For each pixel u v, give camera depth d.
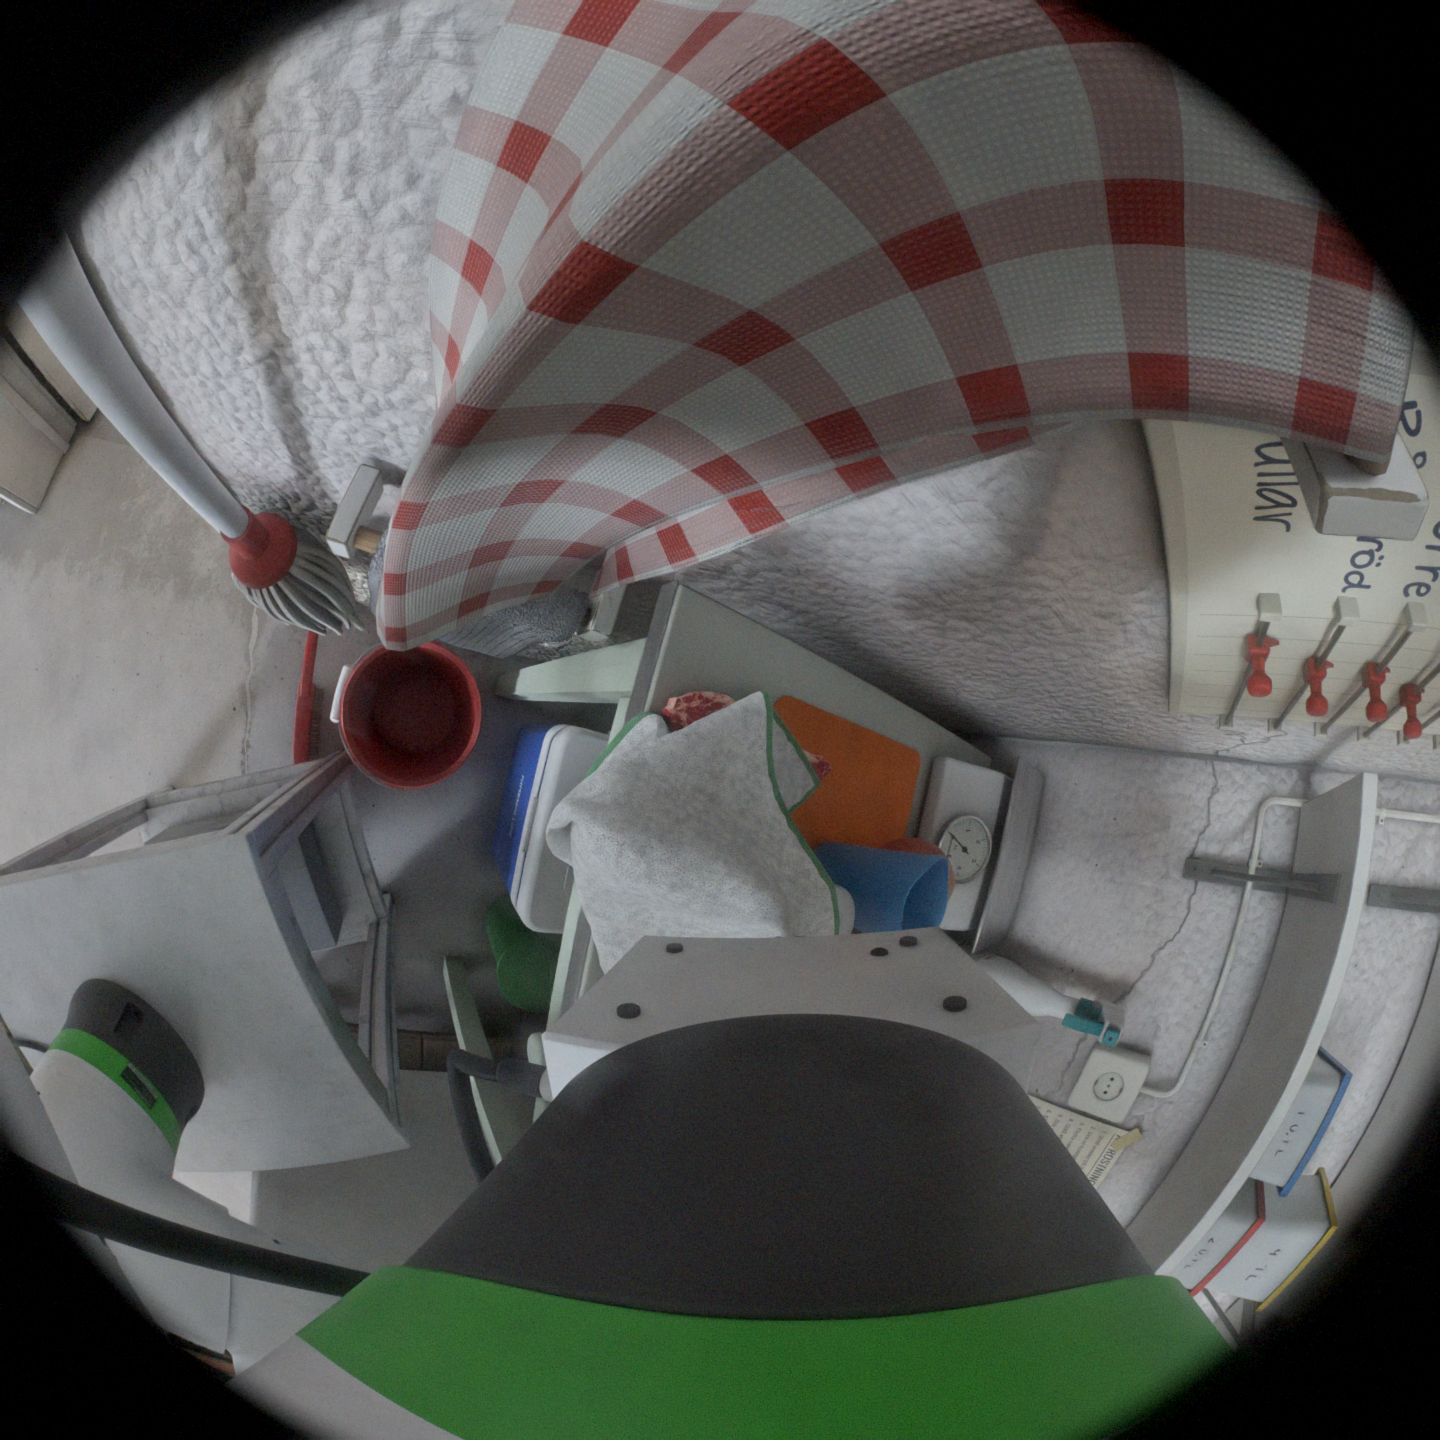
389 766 0.649
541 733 0.766
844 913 0.255
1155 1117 0.234
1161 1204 0.134
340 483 0.251
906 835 0.435
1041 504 0.148
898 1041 0.051
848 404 0.075
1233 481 0.066
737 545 0.128
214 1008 0.176
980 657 0.329
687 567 0.323
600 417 0.078
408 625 0.131
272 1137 0.179
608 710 1.052
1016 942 0.483
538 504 0.113
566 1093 0.055
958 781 0.432
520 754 0.859
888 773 0.402
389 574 0.101
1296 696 0.121
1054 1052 0.383
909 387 0.066
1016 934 0.487
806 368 0.067
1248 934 0.235
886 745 0.397
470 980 0.878
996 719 0.498
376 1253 0.196
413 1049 0.625
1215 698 0.192
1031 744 0.539
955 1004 0.086
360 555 0.435
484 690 0.885
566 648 0.744
